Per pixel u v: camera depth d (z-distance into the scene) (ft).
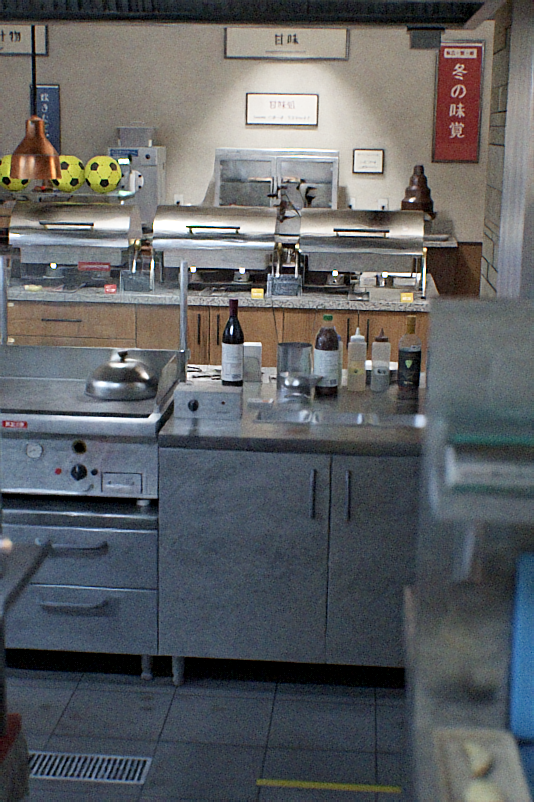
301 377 13.943
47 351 14.265
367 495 12.092
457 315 6.006
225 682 12.967
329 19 13.561
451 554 6.249
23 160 14.725
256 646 12.500
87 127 31.459
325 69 30.705
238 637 12.496
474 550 5.900
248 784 10.973
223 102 31.064
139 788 10.875
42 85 31.294
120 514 12.380
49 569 12.513
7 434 12.566
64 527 12.418
